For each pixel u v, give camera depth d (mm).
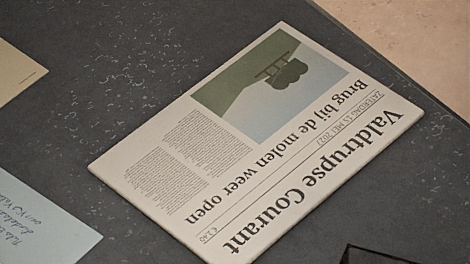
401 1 2646
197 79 1450
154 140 1384
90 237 1312
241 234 1299
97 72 1464
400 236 1299
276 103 1411
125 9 1528
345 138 1374
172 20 1513
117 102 1433
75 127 1412
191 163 1361
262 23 1503
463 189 1334
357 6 2642
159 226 1320
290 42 1470
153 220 1320
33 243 1310
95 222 1327
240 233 1300
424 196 1330
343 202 1329
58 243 1309
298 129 1385
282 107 1407
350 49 1470
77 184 1360
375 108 1400
